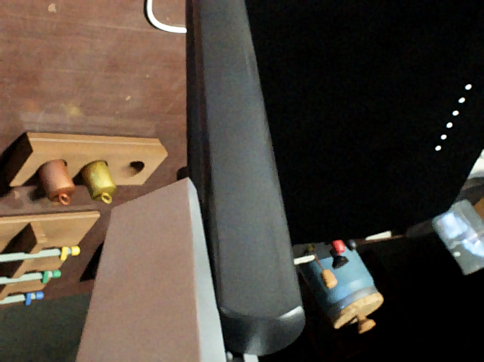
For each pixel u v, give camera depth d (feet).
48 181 2.050
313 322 20.295
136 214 0.432
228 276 0.388
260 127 0.505
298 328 0.380
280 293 0.381
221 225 0.420
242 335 0.370
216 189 0.447
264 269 0.394
